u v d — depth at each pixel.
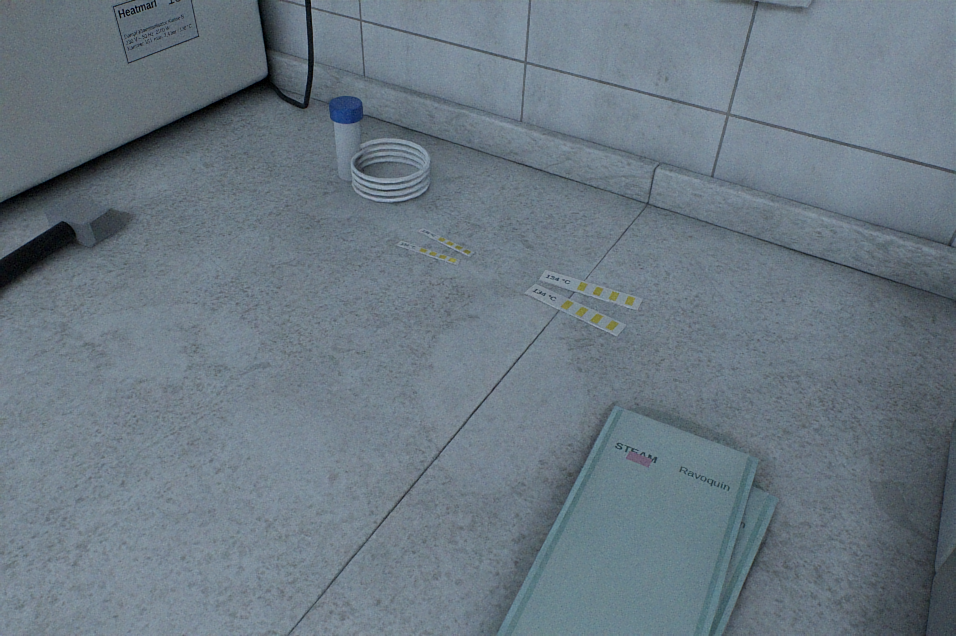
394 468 0.479
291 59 0.879
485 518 0.453
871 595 0.422
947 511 0.434
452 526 0.448
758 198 0.672
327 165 0.773
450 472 0.478
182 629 0.395
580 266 0.652
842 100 0.607
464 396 0.529
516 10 0.713
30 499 0.453
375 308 0.600
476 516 0.454
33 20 0.632
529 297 0.617
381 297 0.611
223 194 0.724
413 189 0.707
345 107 0.703
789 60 0.612
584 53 0.701
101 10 0.680
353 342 0.569
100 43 0.690
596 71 0.704
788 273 0.654
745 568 0.412
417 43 0.791
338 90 0.862
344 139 0.722
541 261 0.656
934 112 0.578
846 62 0.591
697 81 0.660
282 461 0.481
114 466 0.474
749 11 0.608
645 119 0.704
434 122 0.814
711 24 0.628
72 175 0.742
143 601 0.406
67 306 0.590
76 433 0.493
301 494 0.462
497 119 0.775
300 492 0.463
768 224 0.679
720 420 0.520
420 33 0.783
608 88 0.707
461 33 0.757
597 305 0.612
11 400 0.513
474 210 0.716
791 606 0.415
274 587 0.415
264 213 0.701
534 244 0.675
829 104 0.614
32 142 0.668
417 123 0.827
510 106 0.774
